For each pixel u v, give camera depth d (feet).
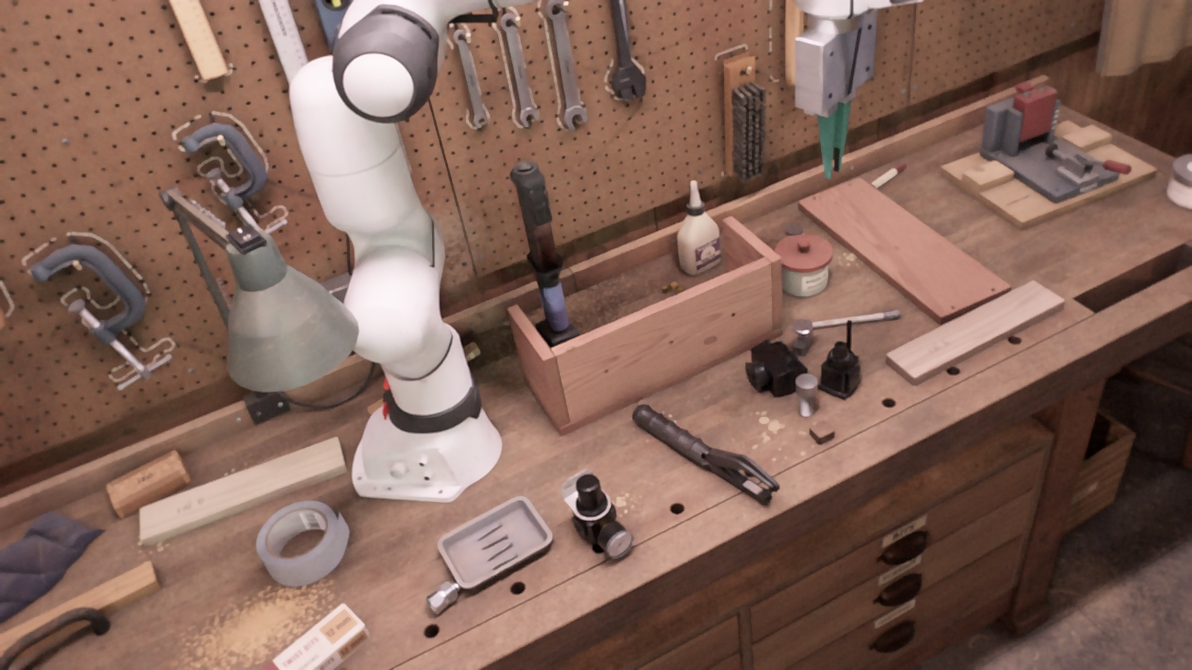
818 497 4.314
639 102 5.253
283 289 3.174
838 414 4.630
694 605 4.902
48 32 3.808
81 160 4.118
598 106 5.147
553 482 4.537
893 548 5.245
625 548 4.135
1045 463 5.581
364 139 3.483
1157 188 5.659
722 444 4.581
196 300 4.701
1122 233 5.387
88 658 4.123
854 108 6.003
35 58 3.836
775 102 5.688
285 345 3.185
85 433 4.813
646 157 5.475
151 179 4.294
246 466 4.884
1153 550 7.057
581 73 4.993
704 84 5.385
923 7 5.814
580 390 4.643
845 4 3.176
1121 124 7.490
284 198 4.624
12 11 3.716
